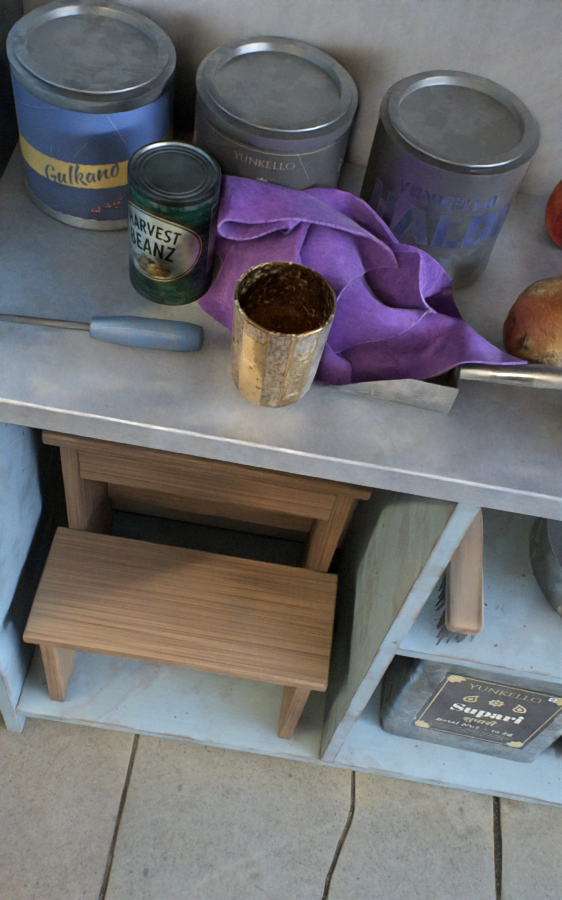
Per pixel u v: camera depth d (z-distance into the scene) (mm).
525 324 765
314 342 659
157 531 1510
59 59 739
